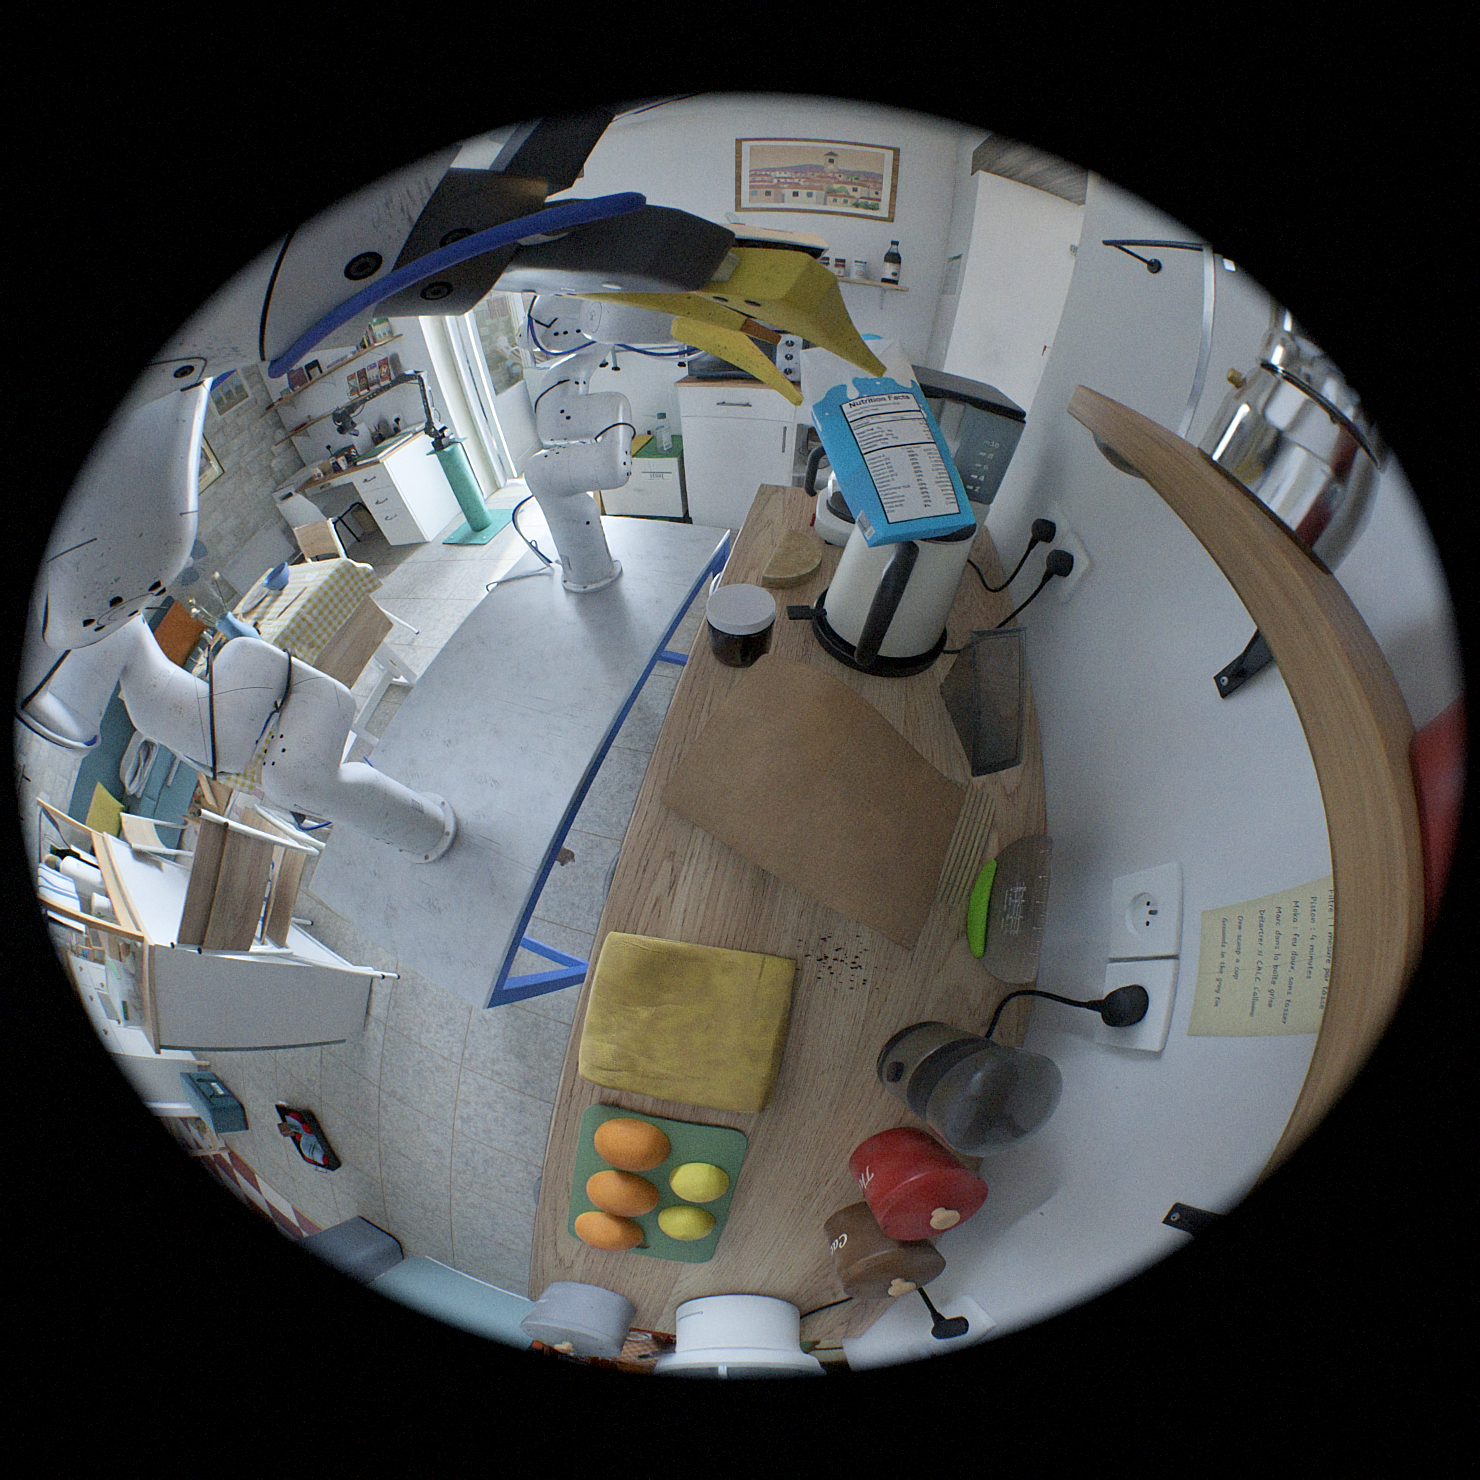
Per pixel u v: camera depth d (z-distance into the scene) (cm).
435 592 192.0
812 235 14.0
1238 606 18.4
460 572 198.9
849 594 47.8
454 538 215.2
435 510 210.7
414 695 69.2
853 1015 35.3
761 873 42.6
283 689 31.3
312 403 132.6
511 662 72.4
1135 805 30.1
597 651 73.3
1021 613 59.9
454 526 224.8
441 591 192.0
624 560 85.4
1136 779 30.7
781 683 44.7
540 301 31.7
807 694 42.9
